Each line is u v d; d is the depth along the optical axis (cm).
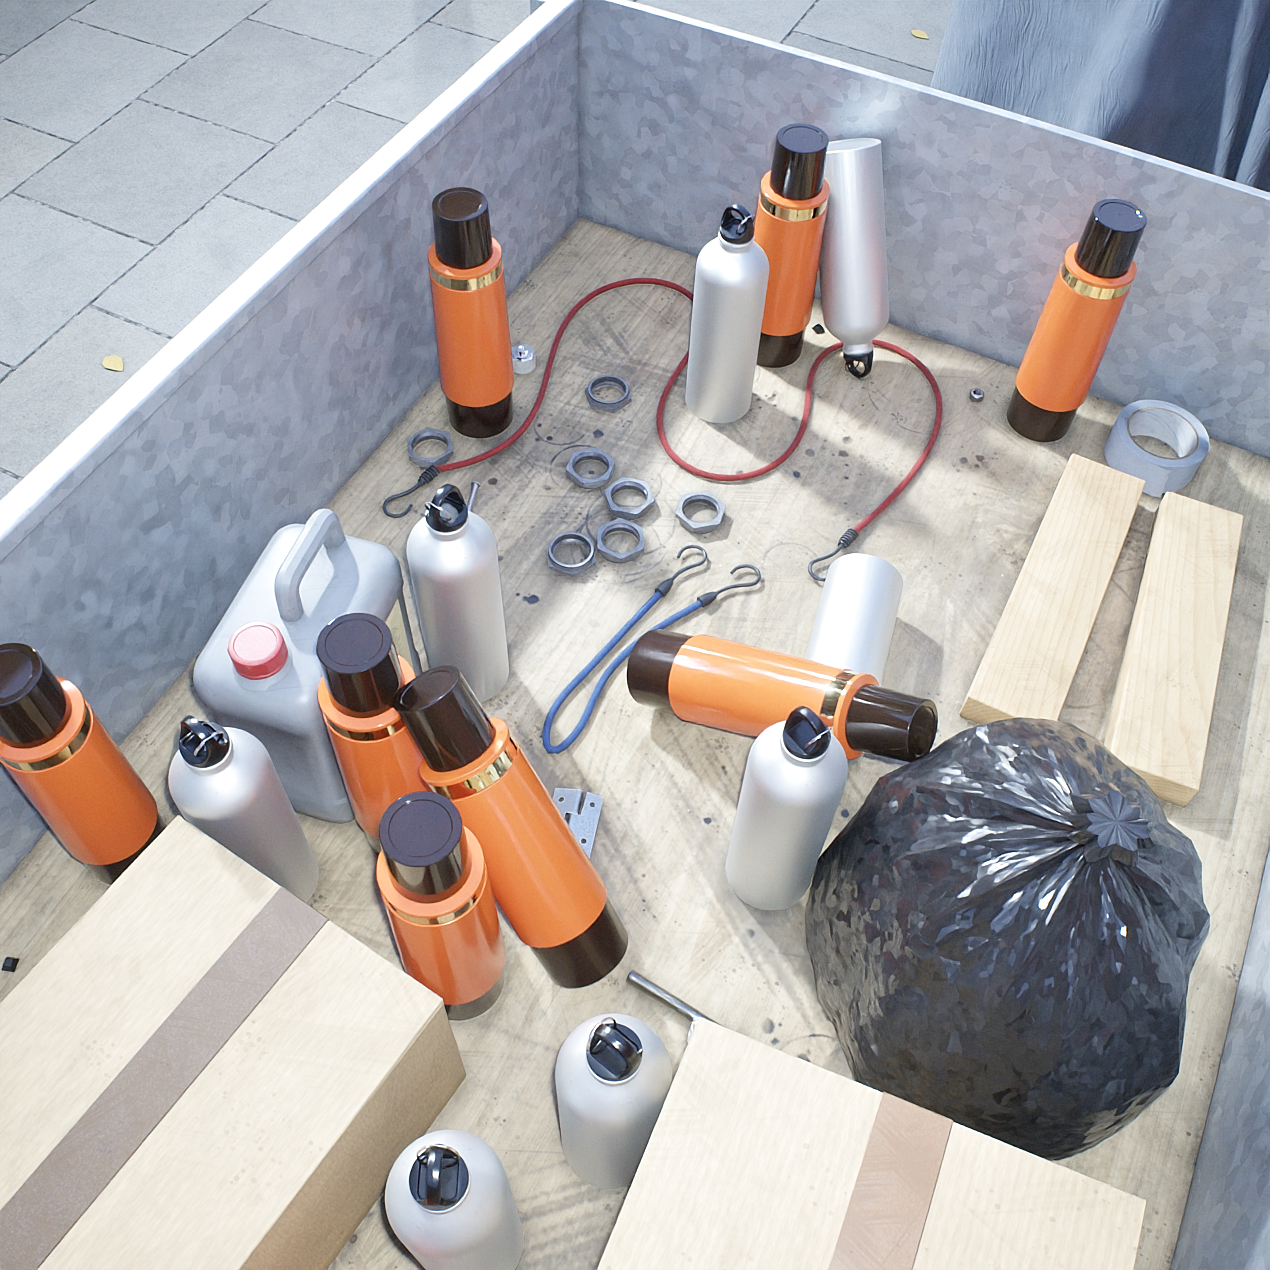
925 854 88.3
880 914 92.1
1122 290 128.3
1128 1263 71.5
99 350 223.6
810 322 157.9
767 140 146.9
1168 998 82.8
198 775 92.0
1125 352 145.4
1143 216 124.3
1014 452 145.6
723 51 140.6
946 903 85.3
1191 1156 99.6
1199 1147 100.1
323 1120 80.9
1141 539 138.3
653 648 118.1
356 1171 87.4
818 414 148.3
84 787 96.9
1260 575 135.8
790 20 298.1
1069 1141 89.5
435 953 90.9
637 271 162.8
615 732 121.9
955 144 135.9
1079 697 125.7
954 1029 85.6
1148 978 82.0
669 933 110.0
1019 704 120.5
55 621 103.9
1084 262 127.5
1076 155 130.2
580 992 106.6
